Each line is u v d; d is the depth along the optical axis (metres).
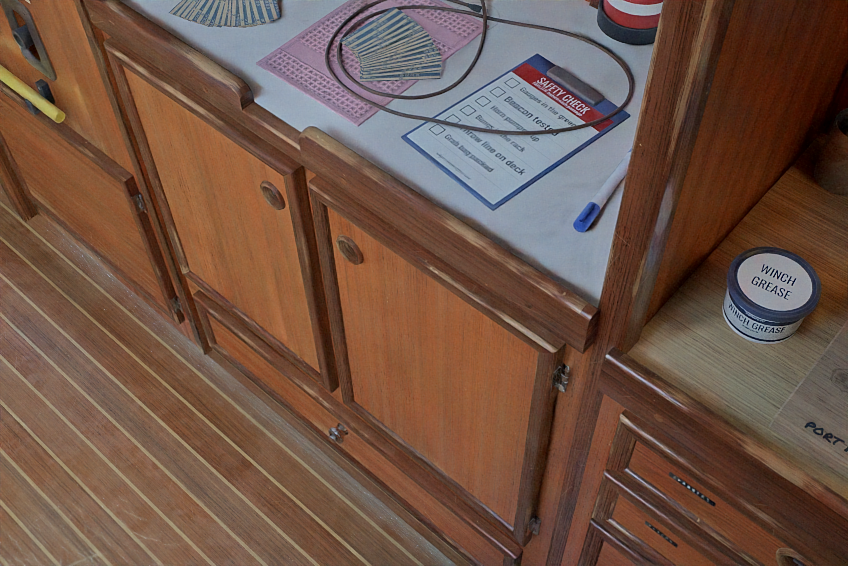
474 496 1.419
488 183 1.060
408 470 1.534
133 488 1.826
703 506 0.991
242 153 1.239
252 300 1.563
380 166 1.084
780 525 0.909
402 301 1.182
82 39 1.412
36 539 1.766
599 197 1.031
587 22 1.240
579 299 0.925
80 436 1.897
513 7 1.262
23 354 2.020
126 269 1.986
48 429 1.908
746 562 0.987
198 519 1.786
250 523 1.779
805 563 0.917
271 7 1.259
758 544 0.963
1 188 2.320
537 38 1.221
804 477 0.850
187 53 1.164
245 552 1.745
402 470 1.546
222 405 1.936
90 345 2.032
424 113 1.138
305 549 1.747
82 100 1.575
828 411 0.906
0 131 2.000
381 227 1.101
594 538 1.204
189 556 1.742
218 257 1.549
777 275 0.961
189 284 1.793
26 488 1.830
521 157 1.084
